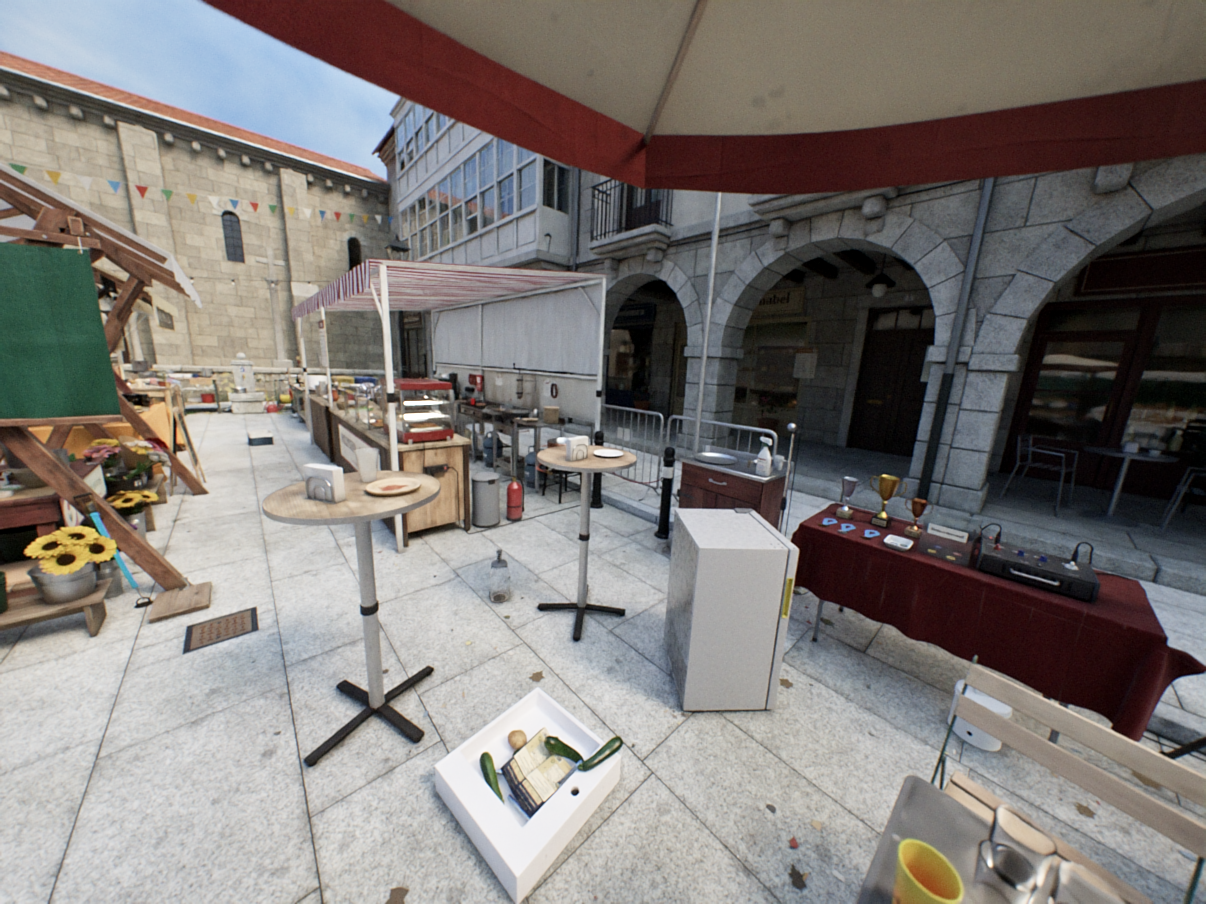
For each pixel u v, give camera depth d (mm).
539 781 1439
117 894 1180
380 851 1312
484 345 6426
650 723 1829
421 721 1784
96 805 1403
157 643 2178
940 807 840
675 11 748
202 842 1313
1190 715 1897
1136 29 683
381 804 1449
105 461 3348
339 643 2238
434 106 702
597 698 1952
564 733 1715
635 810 1469
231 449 6347
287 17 568
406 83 671
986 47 729
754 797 1534
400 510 1445
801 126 929
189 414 9347
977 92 807
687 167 1027
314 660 2106
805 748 1743
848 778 1622
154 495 3298
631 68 844
